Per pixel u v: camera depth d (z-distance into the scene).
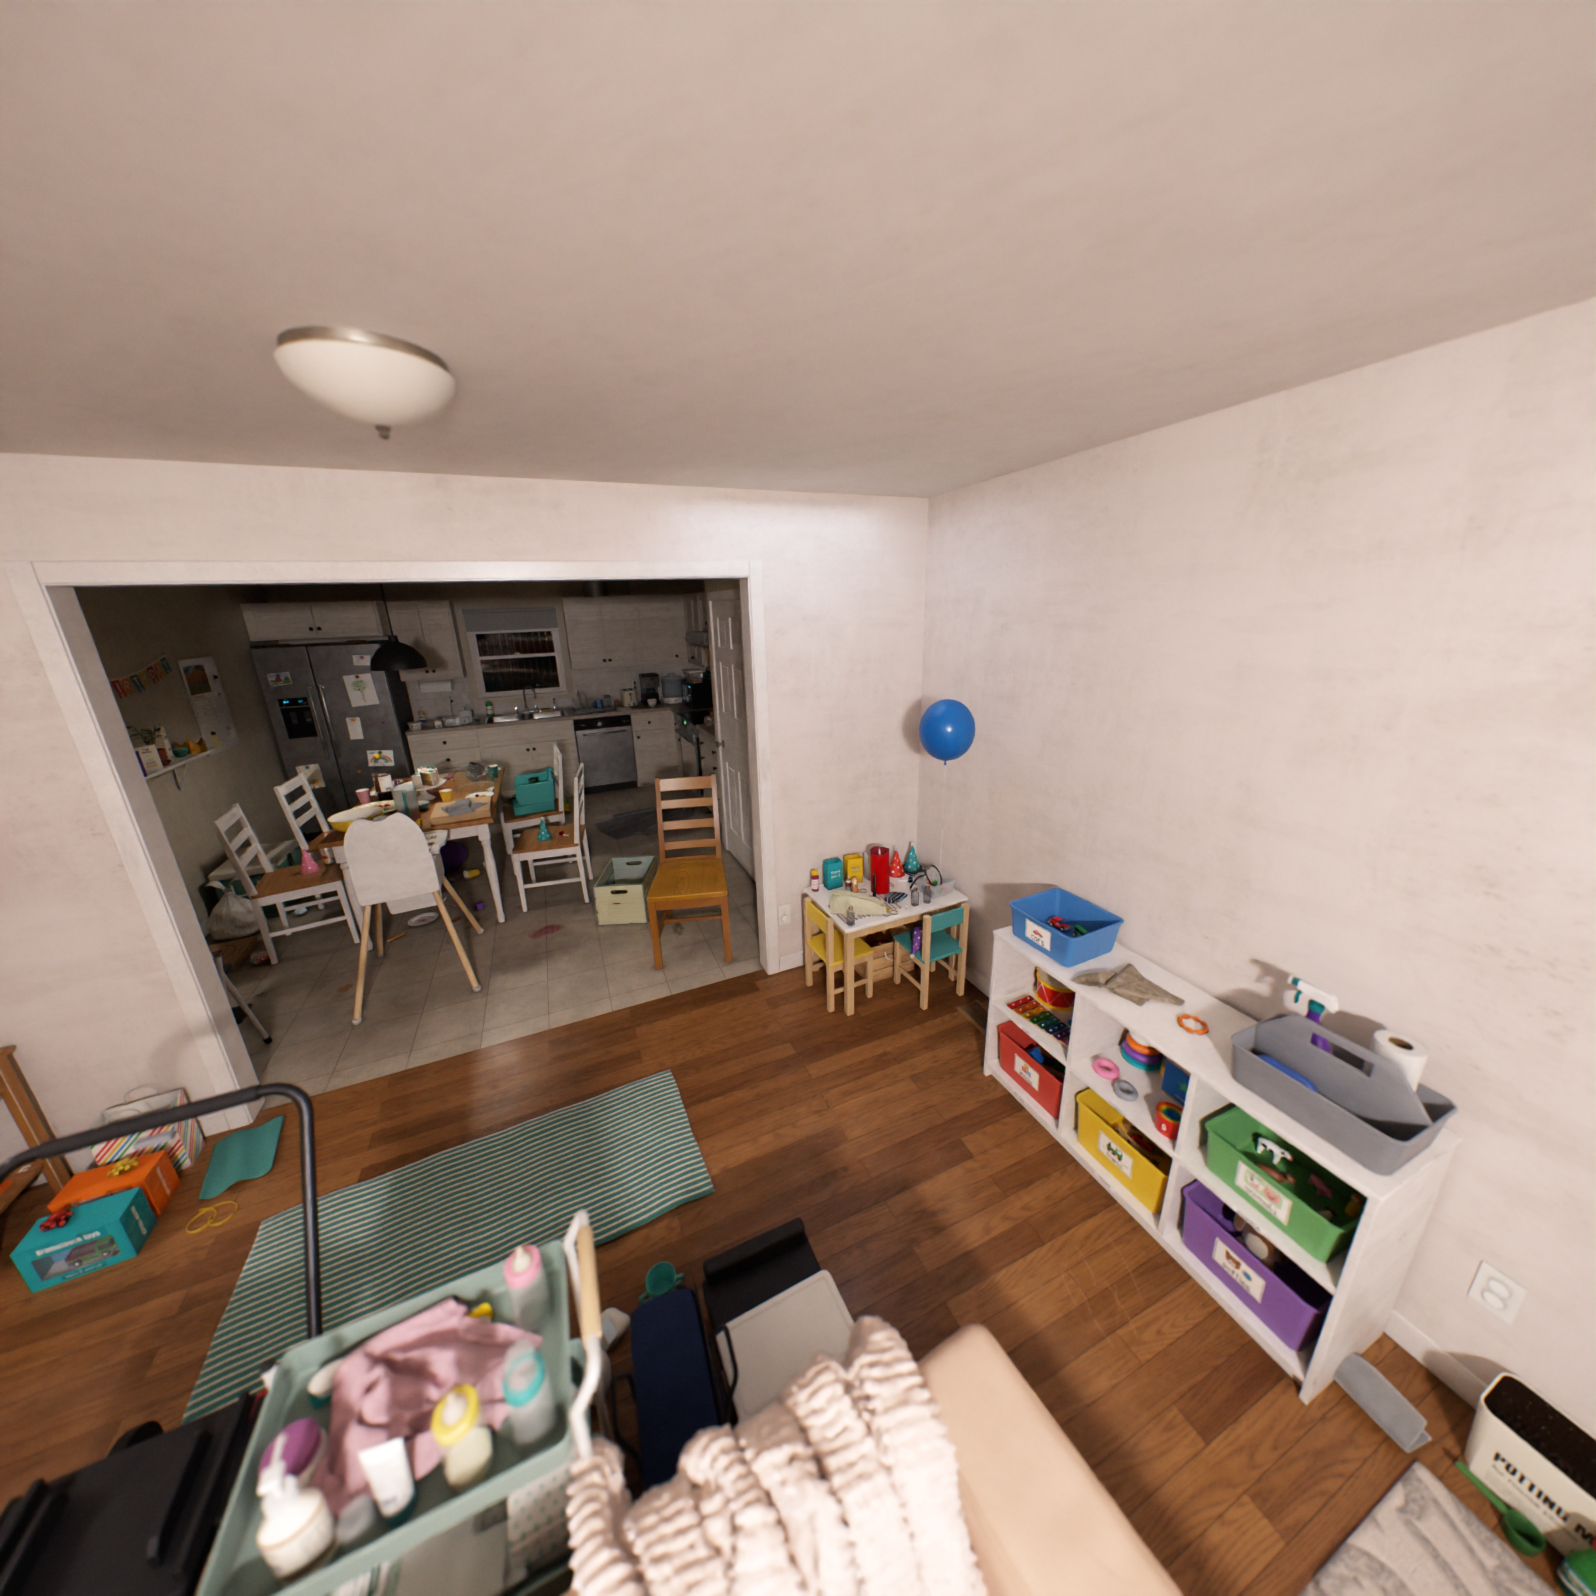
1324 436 1.426
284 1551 0.735
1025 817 2.542
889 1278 1.735
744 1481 0.830
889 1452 0.869
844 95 0.584
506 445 1.739
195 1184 2.099
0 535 1.687
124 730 1.980
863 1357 0.971
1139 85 0.584
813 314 1.020
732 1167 2.096
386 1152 2.200
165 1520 0.947
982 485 2.498
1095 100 0.600
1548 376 1.109
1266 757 1.643
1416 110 0.625
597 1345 0.886
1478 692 1.250
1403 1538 1.224
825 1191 1.999
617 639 6.396
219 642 4.481
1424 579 1.302
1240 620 1.654
